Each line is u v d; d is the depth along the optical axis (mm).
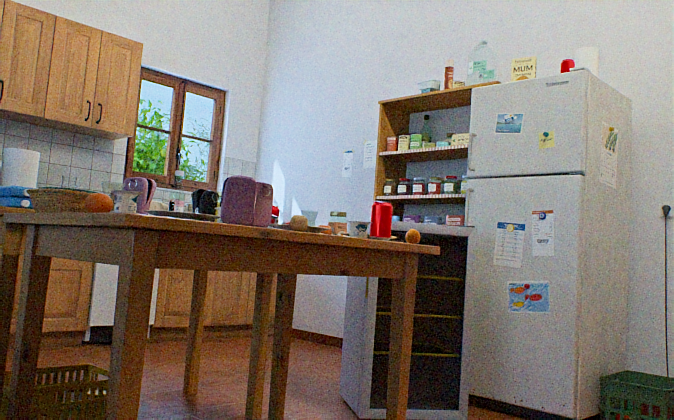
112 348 1299
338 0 5058
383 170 4126
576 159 2727
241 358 3824
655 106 3212
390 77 4549
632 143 3271
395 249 1836
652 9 3282
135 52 4394
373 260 1856
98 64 4200
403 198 3902
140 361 1296
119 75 4306
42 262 1712
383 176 4125
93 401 2108
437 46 4275
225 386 3009
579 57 3109
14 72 3813
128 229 1306
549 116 2843
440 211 4062
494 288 2934
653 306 3103
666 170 3137
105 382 2142
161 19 4912
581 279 2708
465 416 2620
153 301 4170
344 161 4781
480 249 3013
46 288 1719
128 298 1278
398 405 1922
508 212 2931
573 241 2692
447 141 3773
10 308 1810
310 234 1585
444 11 4268
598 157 2849
